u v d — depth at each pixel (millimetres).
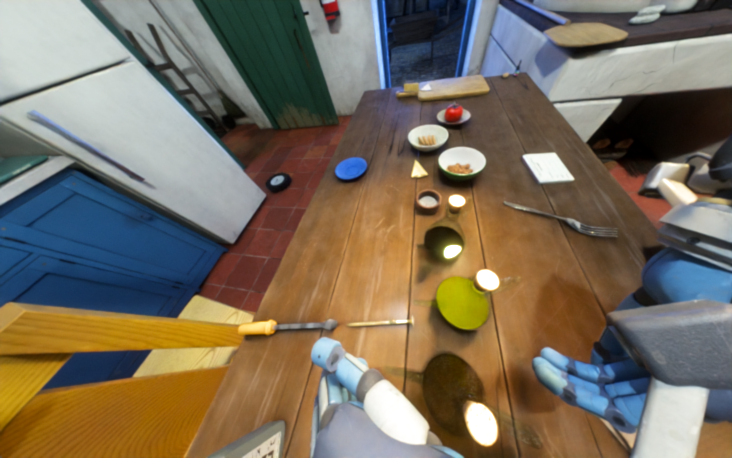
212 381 443
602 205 402
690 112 1178
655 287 105
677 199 125
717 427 210
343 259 425
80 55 767
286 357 327
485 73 1752
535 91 727
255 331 340
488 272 207
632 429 112
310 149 2199
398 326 328
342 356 119
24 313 205
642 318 55
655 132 1349
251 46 1869
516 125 617
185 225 1266
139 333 297
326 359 121
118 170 879
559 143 535
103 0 1981
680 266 97
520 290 331
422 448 74
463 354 291
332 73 2192
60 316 227
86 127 789
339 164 614
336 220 497
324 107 2286
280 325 345
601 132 1230
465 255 385
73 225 805
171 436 376
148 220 1024
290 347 336
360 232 461
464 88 802
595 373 146
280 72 2030
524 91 740
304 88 2134
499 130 616
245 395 305
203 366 598
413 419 83
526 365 273
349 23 1810
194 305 731
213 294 1263
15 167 700
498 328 304
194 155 1172
